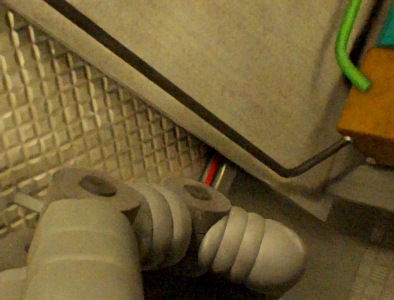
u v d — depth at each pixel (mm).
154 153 950
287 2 986
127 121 900
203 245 113
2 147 779
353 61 1138
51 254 82
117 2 771
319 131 1106
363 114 979
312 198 1127
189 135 992
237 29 921
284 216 1206
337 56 1003
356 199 1100
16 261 113
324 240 1315
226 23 904
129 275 82
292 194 1085
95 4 750
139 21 799
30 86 786
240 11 919
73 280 76
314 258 1301
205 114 836
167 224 107
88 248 83
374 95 981
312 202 1129
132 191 106
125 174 918
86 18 685
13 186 797
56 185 98
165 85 779
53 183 99
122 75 795
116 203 100
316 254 1304
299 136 1069
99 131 871
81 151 857
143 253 105
